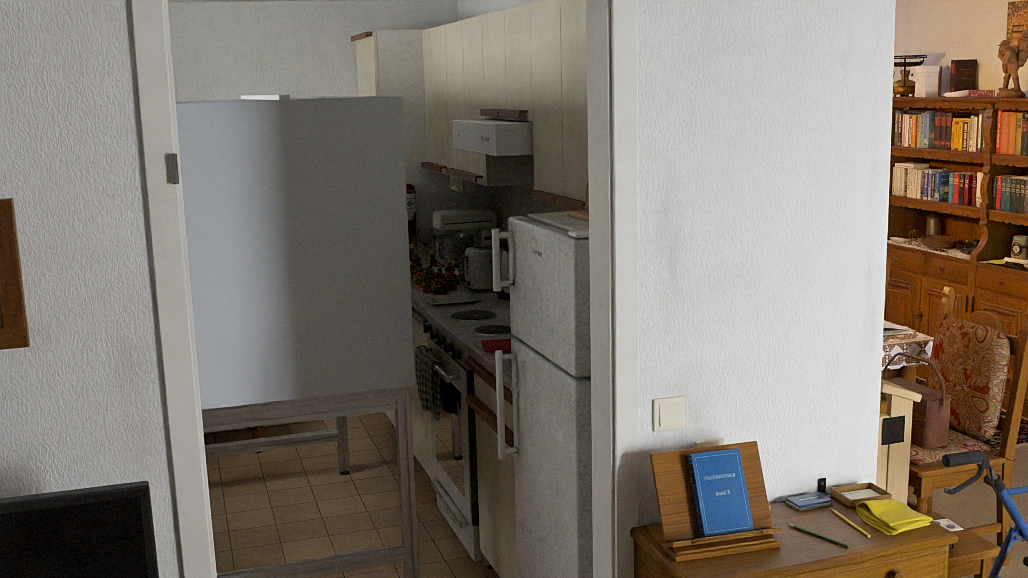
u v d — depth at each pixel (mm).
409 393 3616
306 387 3489
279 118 3309
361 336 3520
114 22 1990
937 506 4500
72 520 1882
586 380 2722
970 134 5969
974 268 5924
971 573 3114
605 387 2484
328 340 3486
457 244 5171
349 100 3370
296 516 4595
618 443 2473
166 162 2052
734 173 2457
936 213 6722
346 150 3395
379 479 5011
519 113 3790
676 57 2361
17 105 1963
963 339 3975
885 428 2760
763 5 2405
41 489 2099
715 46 2385
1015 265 5745
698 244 2461
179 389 2137
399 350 3571
